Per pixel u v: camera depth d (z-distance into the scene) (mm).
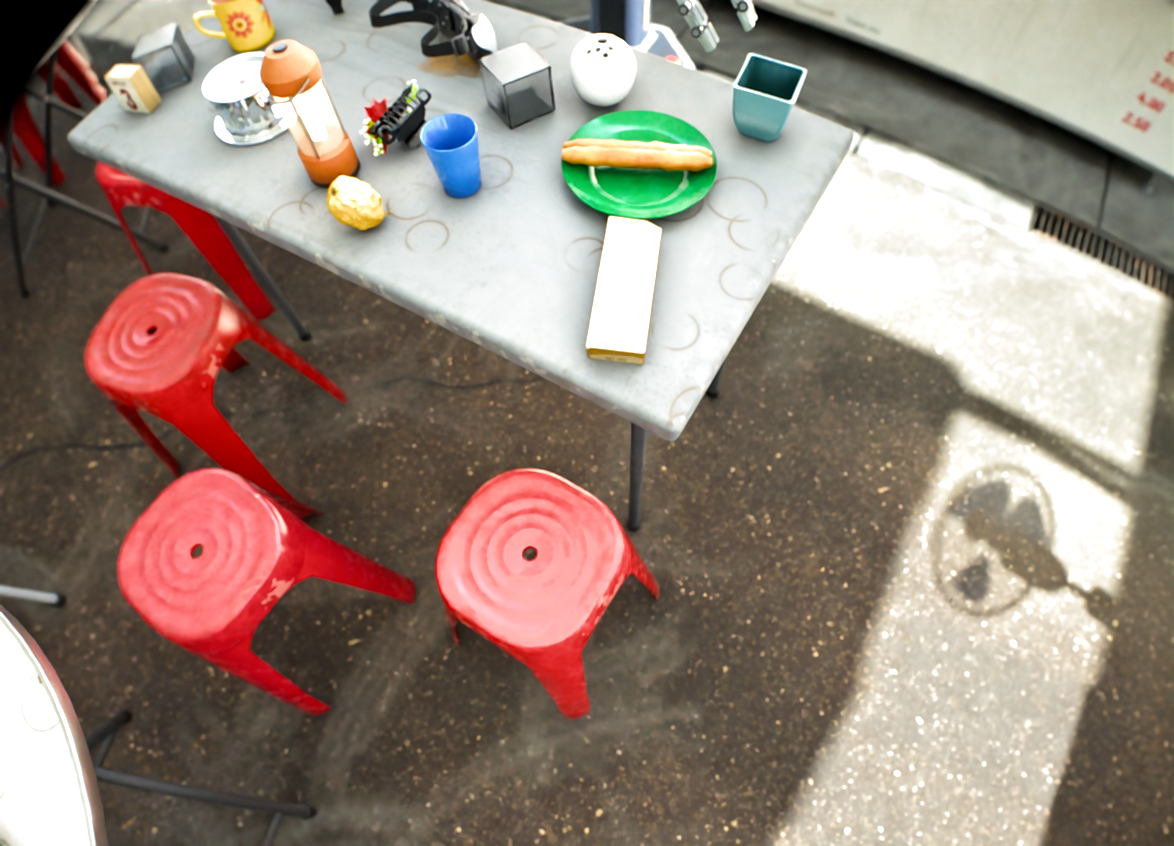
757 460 1555
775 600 1430
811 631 1407
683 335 799
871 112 2034
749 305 822
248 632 990
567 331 797
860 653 1391
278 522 1003
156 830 1214
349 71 982
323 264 858
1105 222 1896
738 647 1390
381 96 957
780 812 1271
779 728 1331
